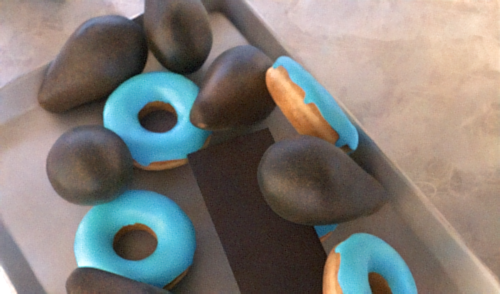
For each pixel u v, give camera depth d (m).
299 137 0.418
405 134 0.591
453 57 0.625
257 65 0.484
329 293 0.411
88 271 0.412
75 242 0.464
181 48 0.507
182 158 0.498
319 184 0.402
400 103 0.604
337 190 0.409
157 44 0.509
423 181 0.573
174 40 0.503
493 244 0.551
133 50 0.507
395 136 0.590
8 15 0.641
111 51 0.496
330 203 0.411
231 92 0.465
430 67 0.620
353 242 0.422
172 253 0.458
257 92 0.482
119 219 0.470
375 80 0.613
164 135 0.495
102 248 0.459
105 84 0.512
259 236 0.454
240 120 0.483
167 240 0.465
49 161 0.436
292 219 0.424
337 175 0.408
